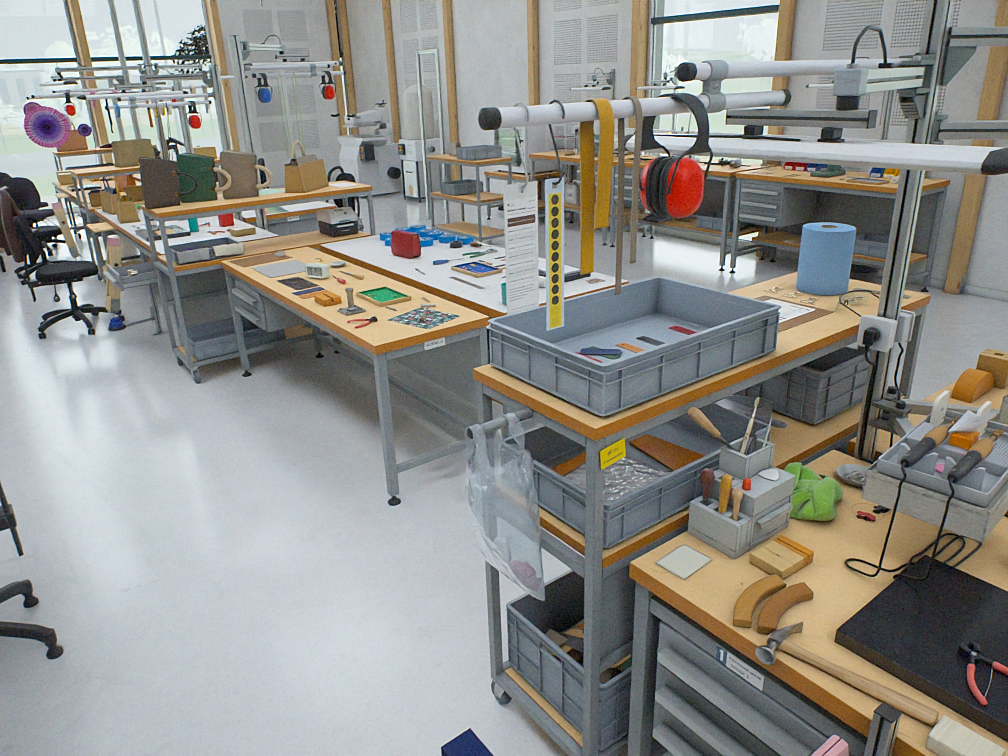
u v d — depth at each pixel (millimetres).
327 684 2281
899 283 1781
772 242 6557
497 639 2070
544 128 8897
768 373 1785
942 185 5578
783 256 7131
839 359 2440
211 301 6448
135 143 6940
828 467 1923
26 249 5435
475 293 3602
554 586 2163
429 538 2994
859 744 1223
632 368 1504
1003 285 5645
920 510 1411
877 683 1217
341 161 12037
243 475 3533
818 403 2126
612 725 1856
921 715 1159
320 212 5086
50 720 2180
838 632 1325
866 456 1959
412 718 2148
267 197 4656
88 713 2201
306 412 4189
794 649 1301
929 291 5966
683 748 1573
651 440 2060
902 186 1712
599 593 1624
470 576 2756
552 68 9090
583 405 1528
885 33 5878
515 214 1102
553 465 1963
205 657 2407
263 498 3329
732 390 1712
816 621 1390
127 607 2654
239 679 2312
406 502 3256
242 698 2239
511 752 2027
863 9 5976
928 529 1650
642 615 1608
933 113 1647
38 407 4391
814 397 2122
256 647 2443
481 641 2434
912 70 1490
